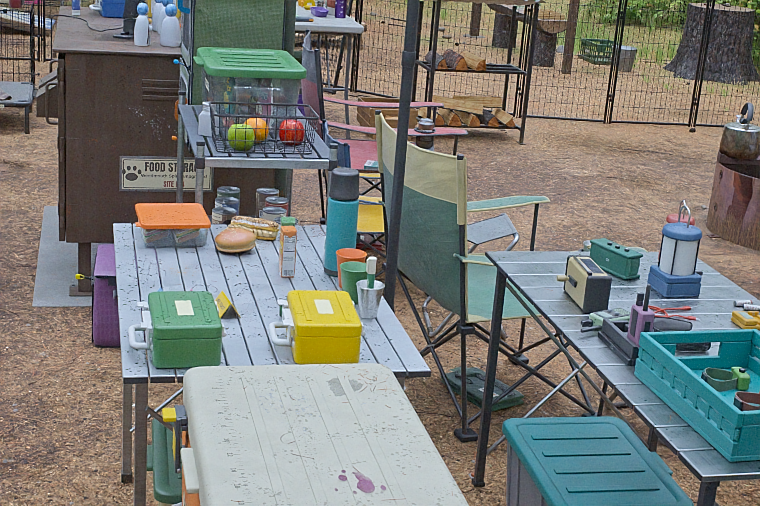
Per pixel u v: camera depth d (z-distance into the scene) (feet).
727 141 20.767
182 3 13.146
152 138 15.190
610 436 11.065
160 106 15.086
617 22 28.838
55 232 18.129
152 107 15.067
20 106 26.298
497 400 12.693
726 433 7.431
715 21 37.203
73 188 15.168
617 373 8.551
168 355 7.842
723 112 30.073
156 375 7.773
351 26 24.658
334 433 6.694
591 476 10.326
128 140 15.131
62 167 15.061
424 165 11.932
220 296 8.985
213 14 13.100
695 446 7.526
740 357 8.689
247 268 9.905
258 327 8.693
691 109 29.897
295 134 11.210
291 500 5.973
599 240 10.888
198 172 10.970
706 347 9.072
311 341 8.046
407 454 6.534
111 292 13.975
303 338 8.030
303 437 6.620
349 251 9.690
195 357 7.892
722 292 10.454
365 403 7.105
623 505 9.839
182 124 13.162
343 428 6.775
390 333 8.776
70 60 14.667
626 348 8.773
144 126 15.120
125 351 8.098
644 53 42.081
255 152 11.197
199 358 7.901
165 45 15.343
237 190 13.297
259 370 7.448
